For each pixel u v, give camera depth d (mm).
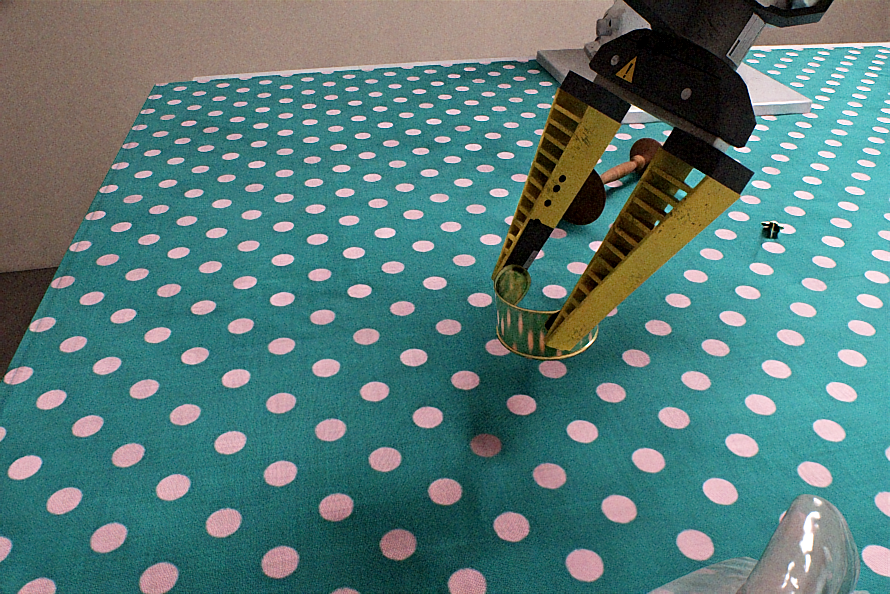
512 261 428
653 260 350
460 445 413
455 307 529
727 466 397
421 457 405
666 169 350
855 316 517
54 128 2060
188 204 675
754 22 334
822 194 688
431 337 499
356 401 444
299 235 622
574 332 379
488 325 510
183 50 2014
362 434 420
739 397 445
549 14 2157
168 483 389
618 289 361
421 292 546
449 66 1049
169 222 645
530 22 2160
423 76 1008
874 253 593
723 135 324
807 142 801
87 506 375
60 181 2150
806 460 400
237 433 421
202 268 578
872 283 554
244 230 631
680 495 380
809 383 455
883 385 452
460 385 457
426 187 702
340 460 403
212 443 414
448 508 375
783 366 470
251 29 2019
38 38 1918
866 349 484
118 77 2018
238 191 698
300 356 482
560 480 390
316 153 776
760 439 414
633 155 715
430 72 1024
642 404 440
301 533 361
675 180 331
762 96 885
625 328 506
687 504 375
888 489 380
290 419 431
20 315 2075
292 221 644
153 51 1999
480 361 477
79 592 331
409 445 413
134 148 795
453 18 2110
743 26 333
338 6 2030
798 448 407
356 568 344
